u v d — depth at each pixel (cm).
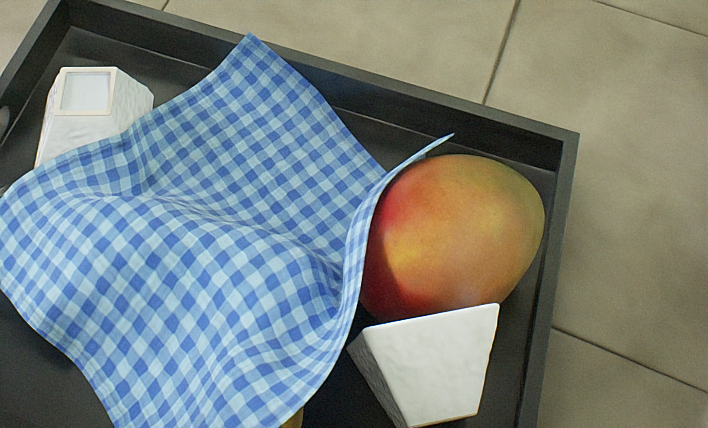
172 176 81.0
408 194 67.0
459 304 66.0
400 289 65.7
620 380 72.2
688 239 79.2
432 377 64.3
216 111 85.1
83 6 89.1
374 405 69.4
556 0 95.3
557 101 87.8
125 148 79.1
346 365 71.2
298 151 82.5
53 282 71.2
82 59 89.0
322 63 83.7
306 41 92.3
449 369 64.5
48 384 70.5
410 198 66.8
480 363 64.8
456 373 64.5
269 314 67.6
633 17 93.9
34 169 78.4
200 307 69.5
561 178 76.5
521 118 80.1
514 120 79.9
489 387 70.2
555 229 73.7
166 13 87.3
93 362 70.7
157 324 70.0
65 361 71.5
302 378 63.2
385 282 66.1
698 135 85.5
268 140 83.2
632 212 80.8
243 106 85.5
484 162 70.8
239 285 68.9
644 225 80.0
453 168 68.8
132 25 88.3
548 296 70.4
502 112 80.4
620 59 90.7
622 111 87.1
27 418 69.0
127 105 81.3
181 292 69.9
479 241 65.8
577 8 94.7
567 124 86.2
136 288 70.1
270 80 85.7
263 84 85.9
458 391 64.6
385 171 81.3
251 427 61.2
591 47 91.7
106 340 70.6
